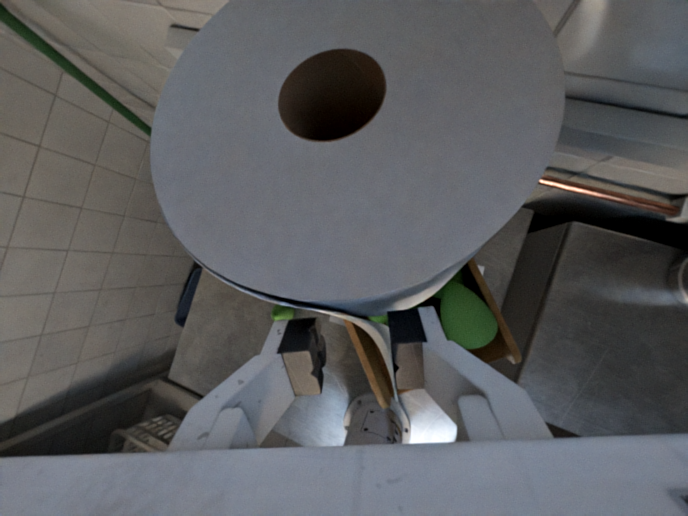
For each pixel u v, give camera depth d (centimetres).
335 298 7.4
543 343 49.1
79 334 110.3
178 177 9.5
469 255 7.4
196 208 9.0
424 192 7.7
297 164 8.7
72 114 87.0
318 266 7.8
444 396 7.3
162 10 38.5
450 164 7.8
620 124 28.5
